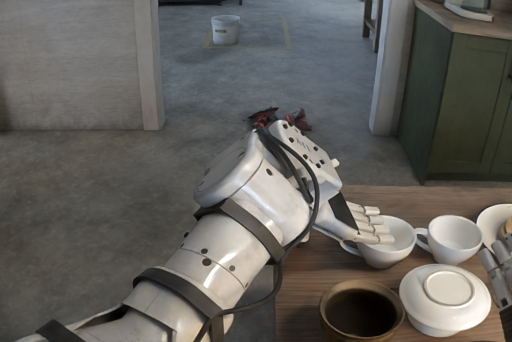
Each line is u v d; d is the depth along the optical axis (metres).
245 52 4.137
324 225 0.610
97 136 2.735
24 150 2.587
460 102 2.041
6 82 2.626
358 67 3.862
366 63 3.967
